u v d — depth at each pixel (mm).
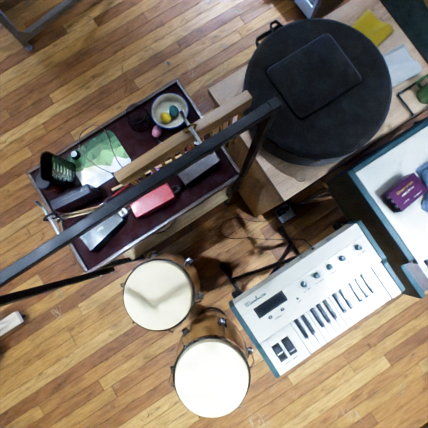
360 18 1172
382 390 1802
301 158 1029
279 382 1806
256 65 1024
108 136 1106
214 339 1122
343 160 1126
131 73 1971
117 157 1104
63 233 463
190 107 1123
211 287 1854
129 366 1814
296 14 2007
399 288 955
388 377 1809
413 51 1163
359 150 1129
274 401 1797
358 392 1801
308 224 1887
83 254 1076
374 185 1031
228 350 1096
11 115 1947
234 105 507
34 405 1794
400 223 1020
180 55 1982
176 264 1151
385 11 1177
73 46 1988
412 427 1784
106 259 1061
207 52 1984
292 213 1837
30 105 1954
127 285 1116
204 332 1190
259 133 600
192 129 484
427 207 1021
